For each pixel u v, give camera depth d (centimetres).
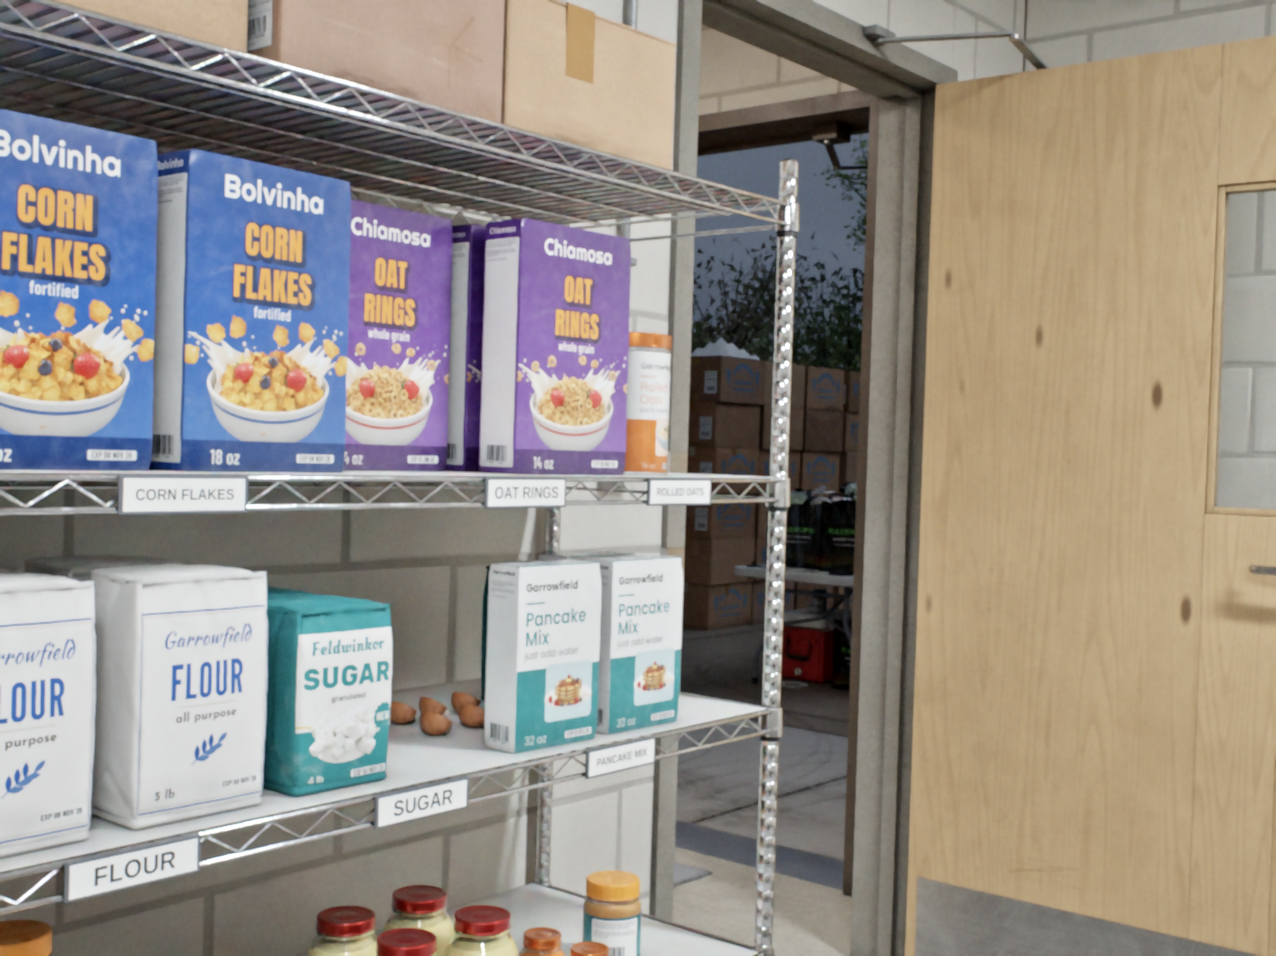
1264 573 268.1
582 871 236.4
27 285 115.5
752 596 980.1
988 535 308.9
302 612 138.8
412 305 158.0
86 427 119.9
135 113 153.0
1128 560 290.2
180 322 127.2
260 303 132.8
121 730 126.1
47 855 117.7
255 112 150.7
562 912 210.7
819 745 580.9
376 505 140.6
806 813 470.3
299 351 136.6
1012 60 348.9
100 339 120.6
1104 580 293.2
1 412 114.3
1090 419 295.1
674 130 248.1
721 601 951.4
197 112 148.7
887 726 328.4
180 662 127.8
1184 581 283.3
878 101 378.8
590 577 169.9
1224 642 278.6
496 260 162.0
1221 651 278.9
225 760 131.9
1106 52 340.2
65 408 118.4
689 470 952.2
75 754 120.6
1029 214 303.5
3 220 113.8
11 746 115.9
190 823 128.8
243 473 129.4
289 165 179.4
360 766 144.5
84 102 148.6
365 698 144.2
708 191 187.9
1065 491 298.4
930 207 323.5
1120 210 291.5
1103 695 293.2
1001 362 307.2
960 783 312.7
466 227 165.2
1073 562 297.2
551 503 159.5
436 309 160.9
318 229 137.9
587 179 179.3
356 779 144.3
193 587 129.7
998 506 307.5
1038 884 301.6
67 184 117.8
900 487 326.6
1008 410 306.2
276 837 188.8
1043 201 301.6
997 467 307.7
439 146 165.1
